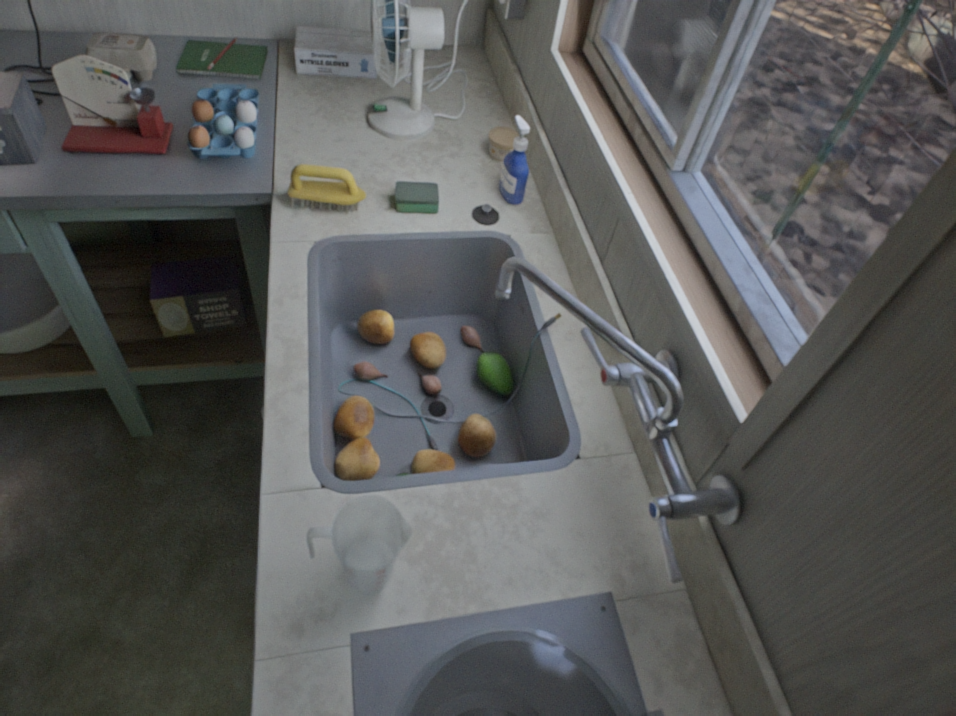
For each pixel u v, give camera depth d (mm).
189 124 1411
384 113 1480
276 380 1004
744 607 756
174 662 1531
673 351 899
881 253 535
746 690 742
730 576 779
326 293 1281
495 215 1324
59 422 1898
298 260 1181
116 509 1751
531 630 805
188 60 1559
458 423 1253
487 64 1755
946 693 506
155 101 1452
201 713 1471
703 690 786
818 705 650
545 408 1112
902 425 532
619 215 1031
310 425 958
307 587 808
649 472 955
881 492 557
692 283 893
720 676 795
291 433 947
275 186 1310
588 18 1268
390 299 1360
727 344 824
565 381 1073
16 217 1278
